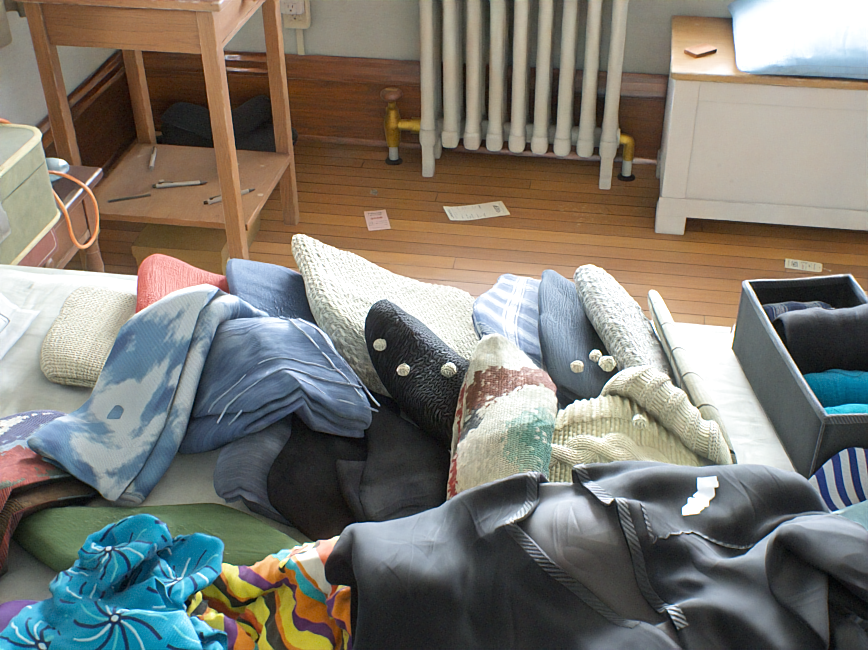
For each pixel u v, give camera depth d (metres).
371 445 1.265
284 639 1.000
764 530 0.934
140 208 2.663
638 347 1.347
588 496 1.004
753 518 0.943
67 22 2.350
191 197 2.706
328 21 3.250
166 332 1.311
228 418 1.242
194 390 1.293
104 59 3.283
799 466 1.291
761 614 0.842
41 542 1.166
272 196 3.164
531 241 2.950
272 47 2.738
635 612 0.916
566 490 1.029
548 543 0.958
